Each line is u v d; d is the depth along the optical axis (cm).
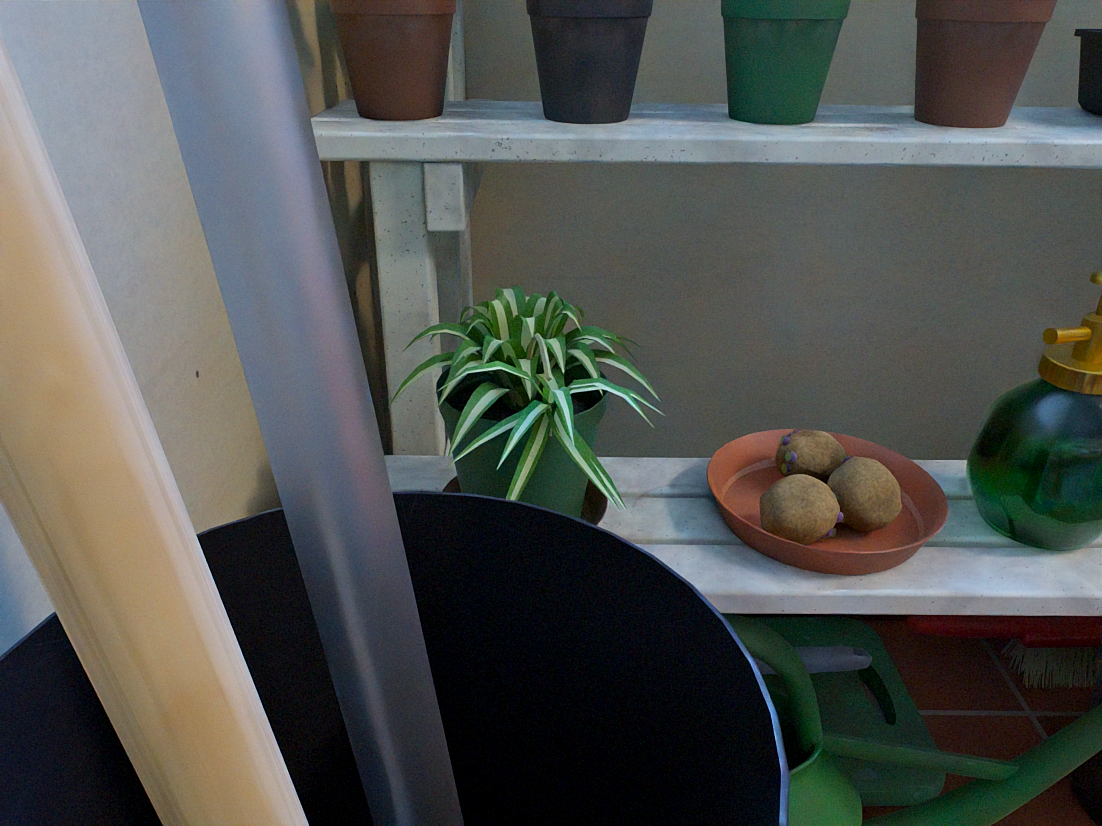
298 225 17.6
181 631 14.9
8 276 11.9
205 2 15.4
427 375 55.3
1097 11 71.7
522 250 80.8
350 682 22.8
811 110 51.8
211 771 16.0
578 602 29.6
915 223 79.7
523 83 74.2
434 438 57.4
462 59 70.0
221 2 15.5
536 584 30.2
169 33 15.7
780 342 85.0
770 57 49.5
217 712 15.8
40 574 14.1
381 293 52.9
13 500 13.2
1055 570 45.7
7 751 22.6
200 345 41.8
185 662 15.1
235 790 16.5
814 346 85.2
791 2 47.6
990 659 93.7
